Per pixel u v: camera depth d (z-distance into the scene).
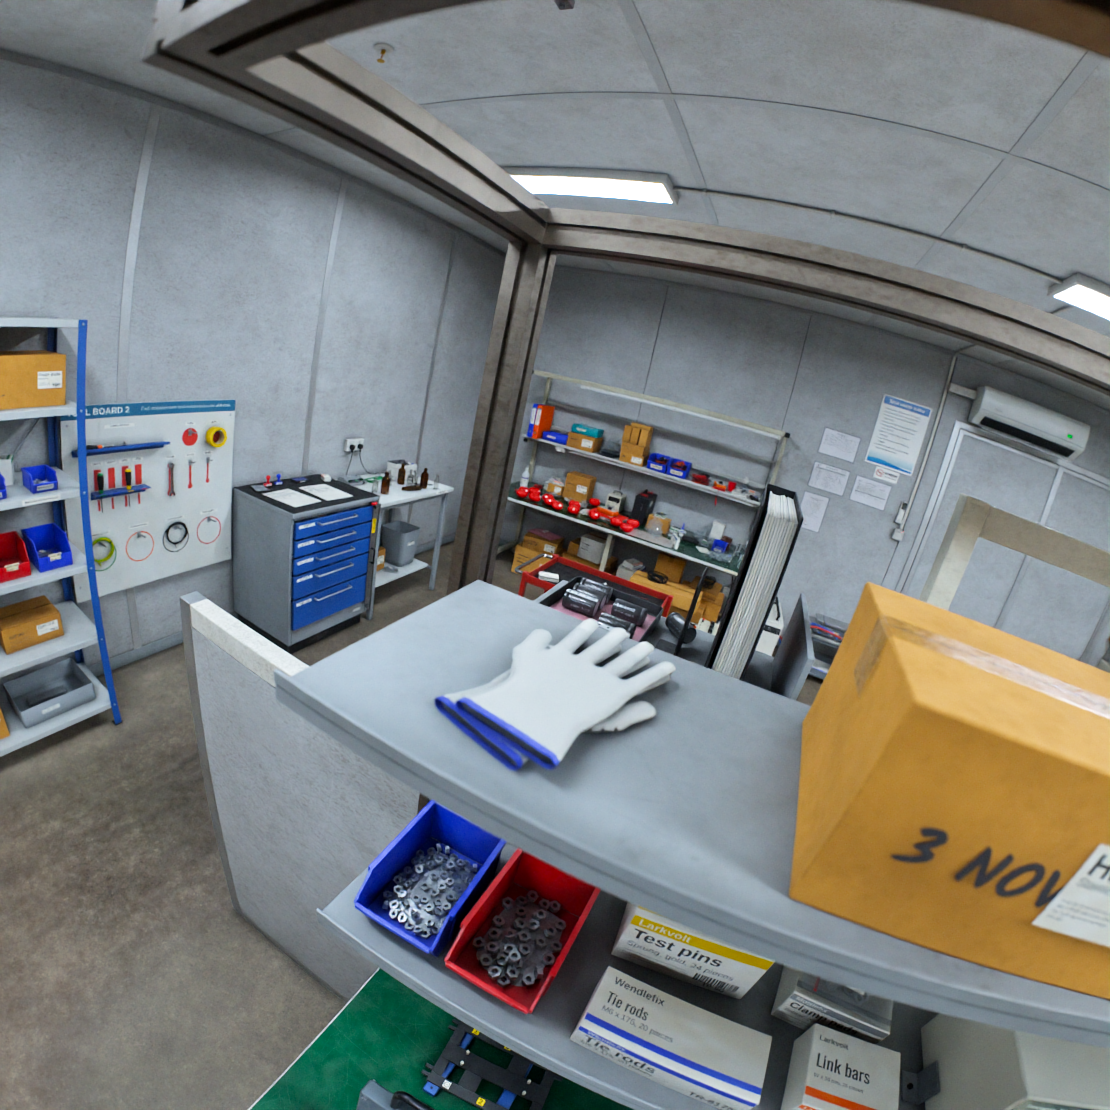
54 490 1.654
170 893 1.474
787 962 0.227
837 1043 0.386
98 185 1.617
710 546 4.431
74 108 1.357
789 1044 0.424
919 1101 0.333
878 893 0.234
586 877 0.272
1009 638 0.332
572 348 4.912
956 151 1.137
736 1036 0.404
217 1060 1.016
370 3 0.137
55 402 1.572
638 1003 0.438
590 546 4.745
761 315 4.101
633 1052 0.387
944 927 0.216
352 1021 0.726
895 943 0.227
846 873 0.242
